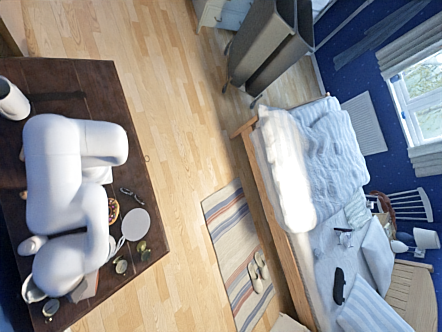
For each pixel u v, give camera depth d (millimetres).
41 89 772
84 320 1073
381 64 2690
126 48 1489
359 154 2230
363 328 1487
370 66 2841
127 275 813
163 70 1639
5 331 596
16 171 691
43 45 1200
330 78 3288
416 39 2343
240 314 1620
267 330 1764
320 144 1635
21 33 1089
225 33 2219
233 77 1869
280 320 1827
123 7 1543
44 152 336
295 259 1618
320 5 2259
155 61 1611
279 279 1975
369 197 3250
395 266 2253
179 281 1385
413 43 2393
